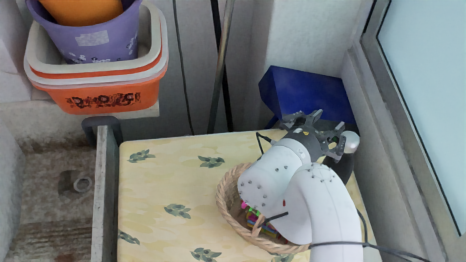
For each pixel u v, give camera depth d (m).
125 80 1.218
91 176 1.570
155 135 1.986
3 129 1.426
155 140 1.251
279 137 1.265
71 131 1.518
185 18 1.477
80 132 1.528
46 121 1.461
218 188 1.062
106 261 1.184
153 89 1.327
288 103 1.247
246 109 1.836
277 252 1.053
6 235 1.337
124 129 1.925
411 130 1.033
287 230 0.727
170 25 1.494
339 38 1.305
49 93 1.289
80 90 1.237
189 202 1.146
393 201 1.112
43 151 1.593
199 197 1.155
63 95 1.282
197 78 1.716
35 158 1.604
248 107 1.774
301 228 0.712
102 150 1.311
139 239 1.087
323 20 1.242
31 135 1.512
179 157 1.221
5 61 1.278
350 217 0.637
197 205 1.142
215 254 1.071
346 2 1.200
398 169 1.096
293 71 1.332
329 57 1.364
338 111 1.307
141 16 1.374
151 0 1.405
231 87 1.781
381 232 1.199
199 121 1.939
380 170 1.173
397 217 1.097
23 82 1.367
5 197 1.370
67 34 1.109
